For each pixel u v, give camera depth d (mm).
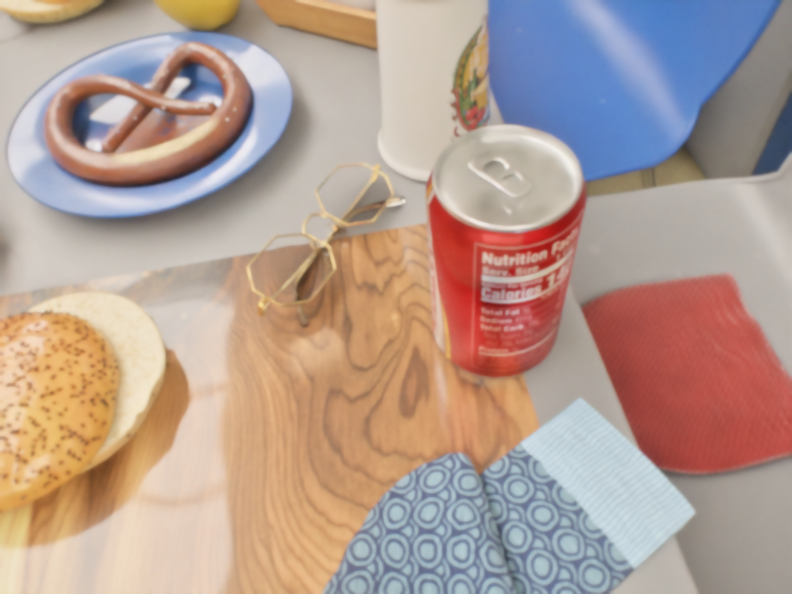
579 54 977
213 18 544
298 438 339
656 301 692
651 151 813
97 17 596
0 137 504
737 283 713
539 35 1009
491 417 338
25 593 304
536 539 299
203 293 400
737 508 572
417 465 326
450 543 288
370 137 475
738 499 577
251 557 306
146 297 401
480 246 265
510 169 279
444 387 351
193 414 352
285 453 335
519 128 292
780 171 716
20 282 417
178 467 335
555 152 286
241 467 332
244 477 329
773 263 711
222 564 305
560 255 277
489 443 330
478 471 322
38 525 322
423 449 331
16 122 481
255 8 588
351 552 302
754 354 643
